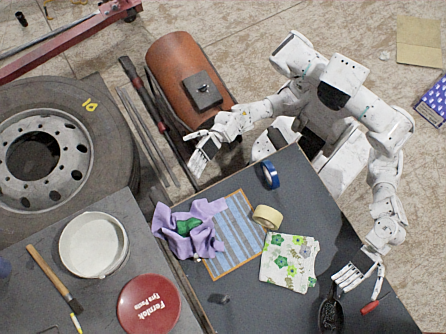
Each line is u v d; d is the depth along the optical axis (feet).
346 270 5.104
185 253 5.320
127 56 9.474
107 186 7.506
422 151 9.007
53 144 8.820
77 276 5.161
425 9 10.195
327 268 5.510
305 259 5.517
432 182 8.790
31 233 7.203
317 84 4.999
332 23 9.999
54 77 8.221
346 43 9.830
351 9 10.142
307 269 5.480
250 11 10.052
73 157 7.605
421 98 8.930
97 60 9.524
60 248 4.764
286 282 5.402
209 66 8.096
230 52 9.676
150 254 5.266
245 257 5.521
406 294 8.056
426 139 9.099
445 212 8.590
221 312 5.305
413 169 8.872
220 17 9.977
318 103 5.345
